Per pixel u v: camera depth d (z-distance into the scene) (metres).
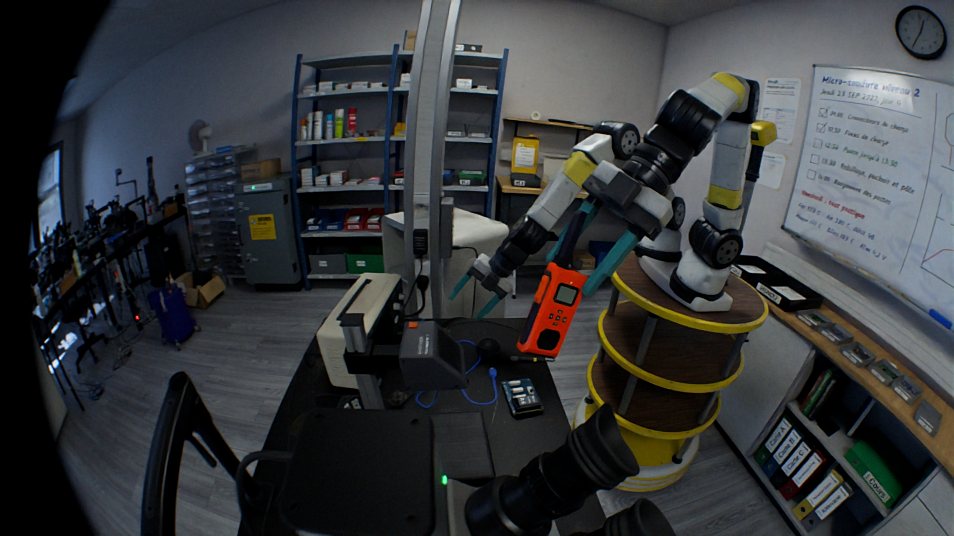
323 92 1.668
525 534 0.170
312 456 0.093
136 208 1.403
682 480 1.297
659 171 0.383
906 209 0.872
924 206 0.777
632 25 2.402
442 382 0.441
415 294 0.931
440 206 0.849
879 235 1.027
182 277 1.594
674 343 1.141
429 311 0.969
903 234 0.900
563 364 2.007
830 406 0.999
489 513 0.175
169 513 0.082
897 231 0.930
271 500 0.331
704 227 0.834
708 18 1.937
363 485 0.090
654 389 1.240
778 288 1.451
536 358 0.856
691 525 1.074
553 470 0.173
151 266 1.466
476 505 0.184
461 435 0.589
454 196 2.745
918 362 0.784
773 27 1.392
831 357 0.952
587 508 0.494
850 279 1.204
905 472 0.656
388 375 0.712
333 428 0.108
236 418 1.032
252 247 1.850
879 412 0.933
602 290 3.037
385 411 0.125
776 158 1.616
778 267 1.620
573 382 1.868
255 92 1.714
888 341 0.954
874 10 0.702
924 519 0.390
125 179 1.158
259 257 1.904
